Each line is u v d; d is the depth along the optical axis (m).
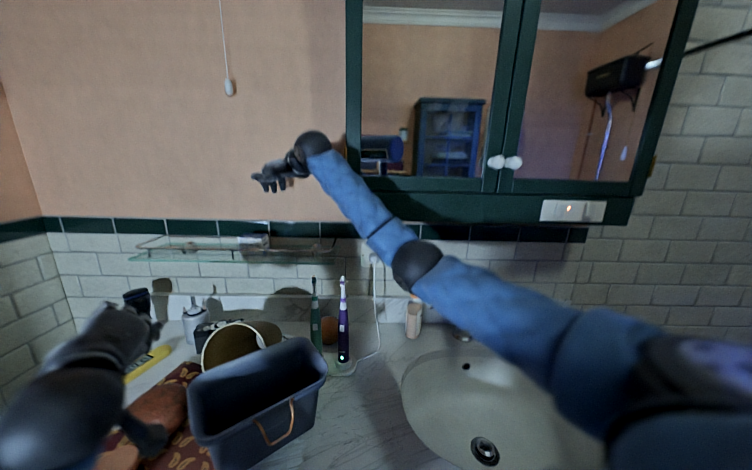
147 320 0.372
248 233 0.721
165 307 0.805
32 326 0.732
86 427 0.195
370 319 0.827
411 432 0.501
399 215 0.605
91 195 0.744
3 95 0.671
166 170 0.729
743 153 0.732
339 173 0.459
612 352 0.193
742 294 0.850
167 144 0.712
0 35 0.640
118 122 0.695
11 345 0.689
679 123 0.709
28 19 0.633
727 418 0.123
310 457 0.455
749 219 0.783
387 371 0.643
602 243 0.795
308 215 0.769
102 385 0.214
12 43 0.645
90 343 0.285
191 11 0.634
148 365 0.626
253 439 0.416
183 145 0.713
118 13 0.632
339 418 0.524
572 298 0.843
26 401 0.186
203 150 0.717
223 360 0.605
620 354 0.190
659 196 0.760
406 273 0.402
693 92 0.689
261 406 0.515
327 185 0.466
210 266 0.795
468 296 0.309
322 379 0.450
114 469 0.388
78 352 0.255
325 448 0.470
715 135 0.719
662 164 0.737
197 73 0.668
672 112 0.701
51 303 0.775
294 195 0.753
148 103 0.685
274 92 0.682
